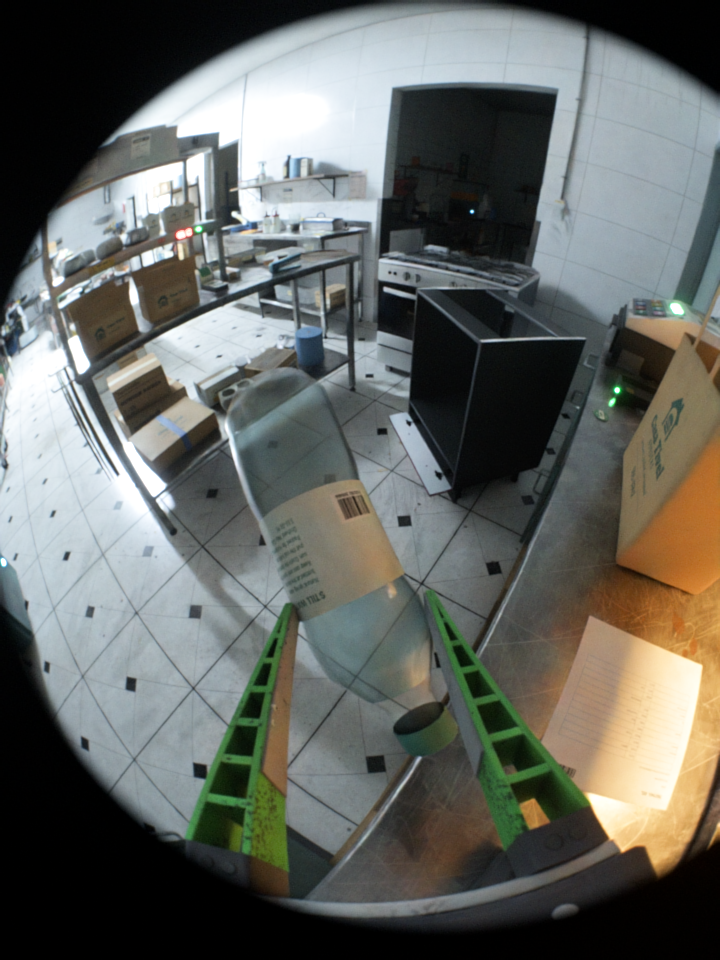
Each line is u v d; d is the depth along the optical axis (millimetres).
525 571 394
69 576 983
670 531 336
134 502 1377
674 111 933
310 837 600
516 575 396
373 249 2615
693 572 352
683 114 912
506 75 1245
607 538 439
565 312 2212
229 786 59
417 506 1616
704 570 342
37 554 969
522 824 51
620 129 1220
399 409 2137
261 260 1451
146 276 768
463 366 1848
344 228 2374
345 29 1111
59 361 2448
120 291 712
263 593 1207
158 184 2713
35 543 1003
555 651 324
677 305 862
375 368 2474
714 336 685
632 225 1607
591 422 636
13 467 1276
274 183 2389
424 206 3313
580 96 1166
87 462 1492
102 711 652
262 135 2180
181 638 994
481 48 1124
